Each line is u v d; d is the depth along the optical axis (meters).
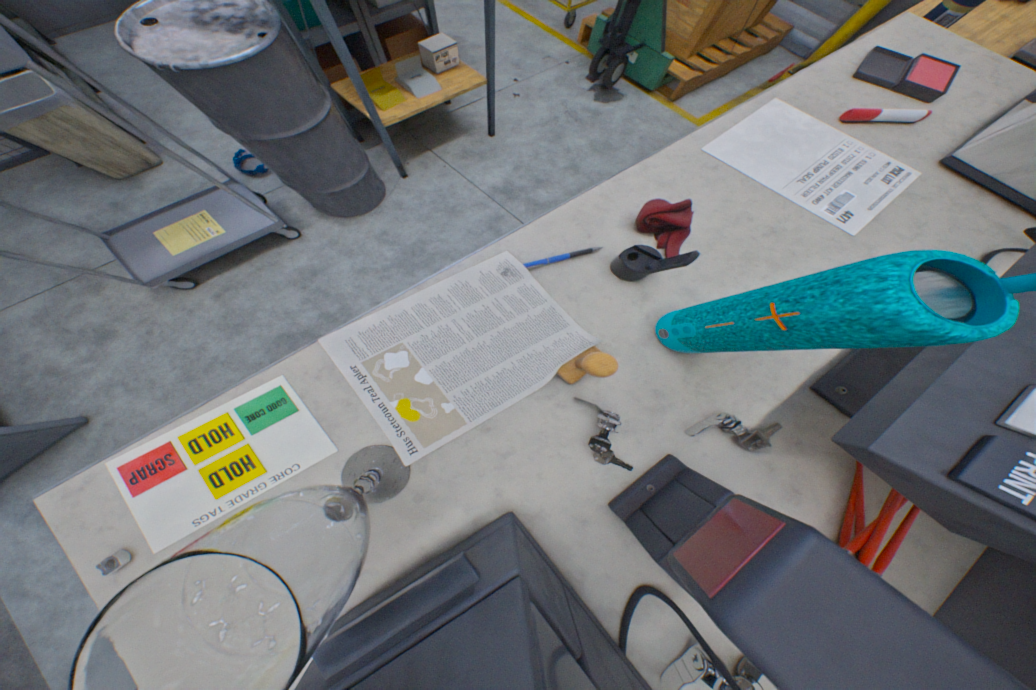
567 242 0.320
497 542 0.206
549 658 0.159
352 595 0.223
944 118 0.397
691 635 0.223
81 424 1.074
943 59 0.433
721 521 0.126
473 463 0.253
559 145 1.563
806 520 0.248
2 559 0.964
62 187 1.387
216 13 0.746
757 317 0.177
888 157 0.371
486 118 1.602
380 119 1.118
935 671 0.080
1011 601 0.218
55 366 1.148
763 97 0.397
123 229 1.168
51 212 1.346
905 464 0.159
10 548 0.974
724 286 0.311
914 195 0.356
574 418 0.266
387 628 0.170
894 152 0.375
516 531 0.211
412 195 1.439
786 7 1.737
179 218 1.192
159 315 1.221
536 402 0.269
